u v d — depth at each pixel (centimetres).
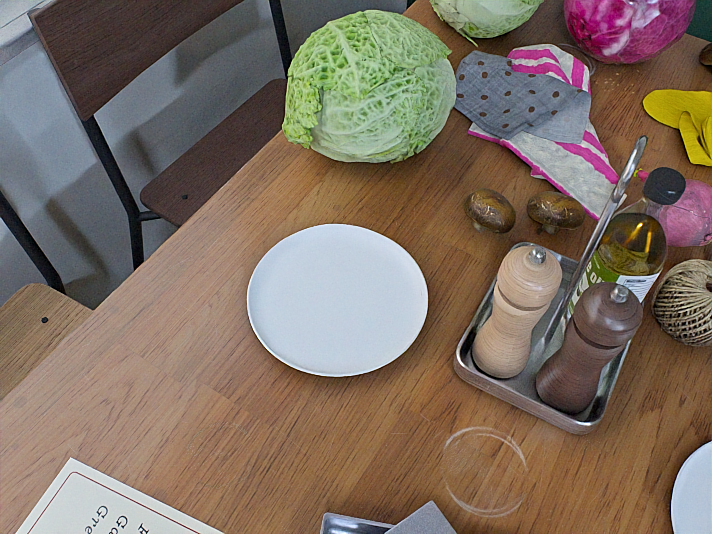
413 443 61.1
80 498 57.6
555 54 89.5
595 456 60.8
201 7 112.5
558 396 61.0
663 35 84.5
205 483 58.6
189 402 63.0
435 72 72.3
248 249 73.5
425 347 66.9
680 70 92.8
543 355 66.2
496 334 60.8
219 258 72.7
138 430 61.3
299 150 82.4
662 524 57.4
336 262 71.7
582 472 59.9
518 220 76.6
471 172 80.8
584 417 62.5
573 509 58.0
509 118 83.3
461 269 72.5
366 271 71.1
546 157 79.9
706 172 81.6
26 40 95.2
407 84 70.1
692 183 70.6
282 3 148.6
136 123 125.7
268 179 79.5
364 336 66.5
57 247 122.4
